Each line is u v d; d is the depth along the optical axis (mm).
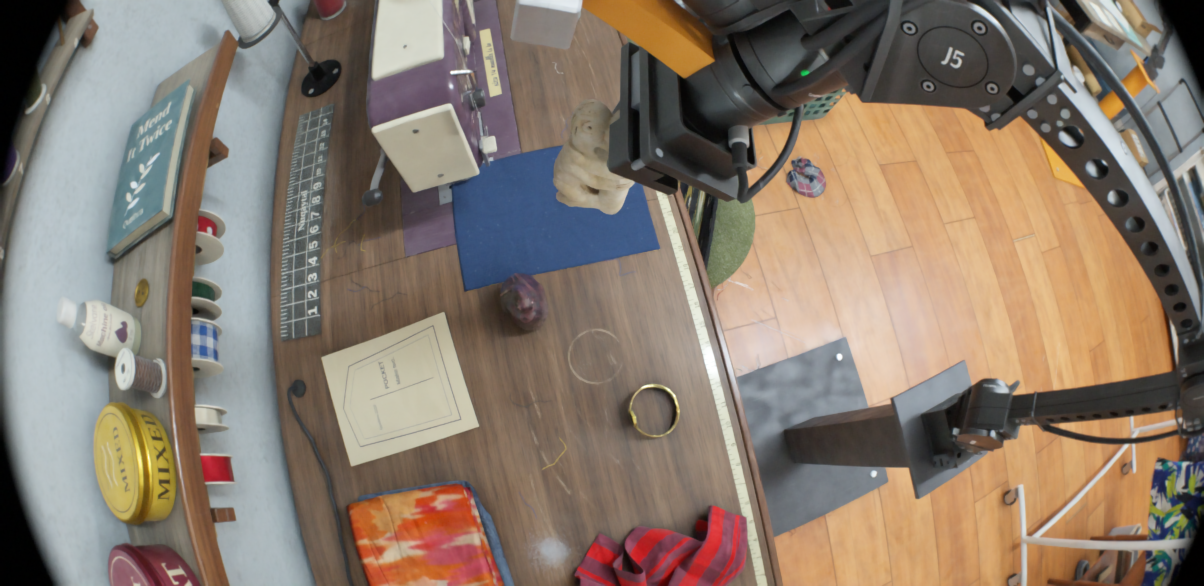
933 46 140
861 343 1412
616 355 627
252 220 633
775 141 1581
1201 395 144
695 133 246
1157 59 724
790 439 1292
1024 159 1638
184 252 310
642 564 557
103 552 191
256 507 490
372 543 507
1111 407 308
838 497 1282
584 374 621
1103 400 324
